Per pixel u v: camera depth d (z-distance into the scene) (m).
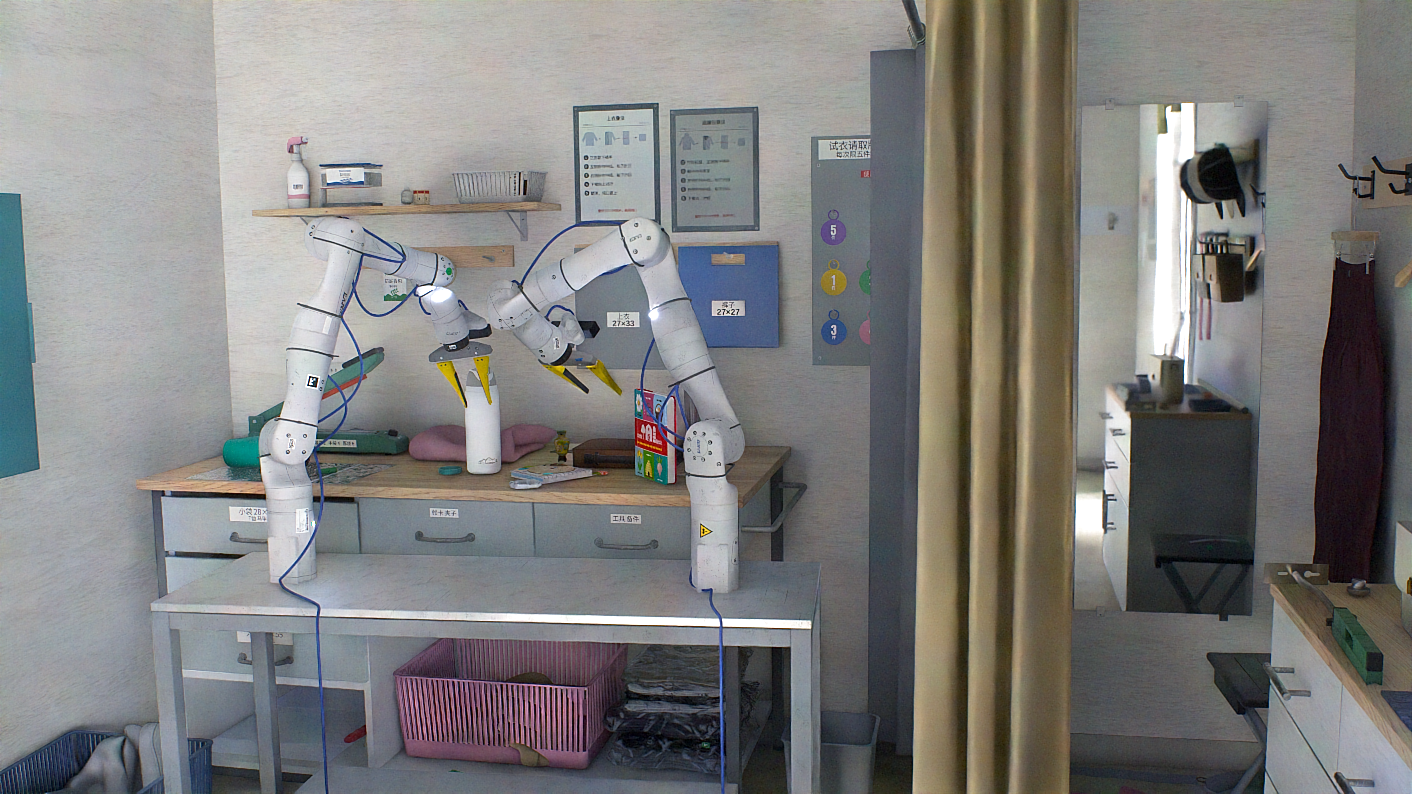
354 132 3.680
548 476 3.009
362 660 3.080
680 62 3.463
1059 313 2.399
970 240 2.443
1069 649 2.447
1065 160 2.383
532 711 3.126
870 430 3.233
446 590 2.552
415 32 3.608
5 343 2.891
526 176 3.588
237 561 2.808
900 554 3.236
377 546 3.037
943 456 2.334
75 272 3.172
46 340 3.073
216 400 3.781
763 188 3.455
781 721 3.559
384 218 3.690
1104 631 3.398
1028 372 2.227
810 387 3.489
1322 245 3.180
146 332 3.454
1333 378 3.051
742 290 3.458
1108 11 3.223
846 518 3.509
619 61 3.497
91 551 3.239
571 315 2.760
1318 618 1.976
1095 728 3.432
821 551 3.533
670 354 2.519
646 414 3.027
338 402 3.784
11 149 2.946
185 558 3.151
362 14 3.635
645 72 3.486
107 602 3.301
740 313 3.465
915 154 3.061
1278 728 2.139
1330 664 1.804
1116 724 3.419
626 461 3.186
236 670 3.156
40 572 3.057
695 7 3.438
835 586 3.536
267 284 3.790
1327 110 3.142
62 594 3.133
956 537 2.388
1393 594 2.098
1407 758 1.461
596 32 3.501
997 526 2.347
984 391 2.261
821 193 3.411
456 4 3.574
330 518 3.055
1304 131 3.159
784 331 3.487
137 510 3.422
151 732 3.053
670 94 3.479
